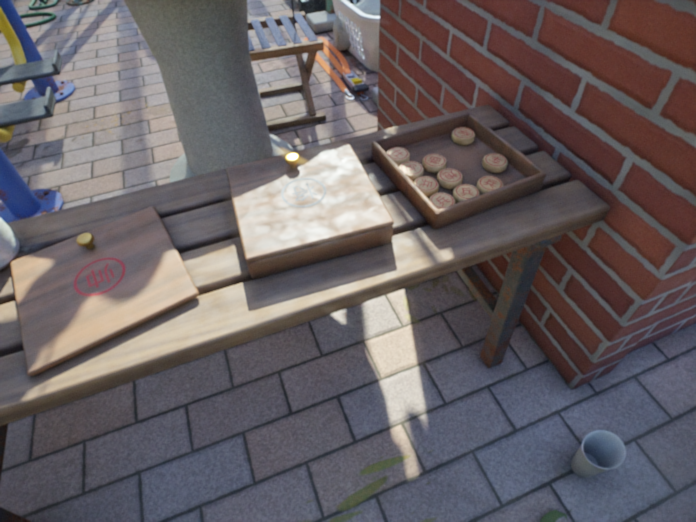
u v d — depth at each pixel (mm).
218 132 1137
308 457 824
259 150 1242
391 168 683
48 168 1467
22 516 765
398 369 942
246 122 1162
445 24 945
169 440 850
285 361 961
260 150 1247
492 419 864
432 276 594
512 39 766
